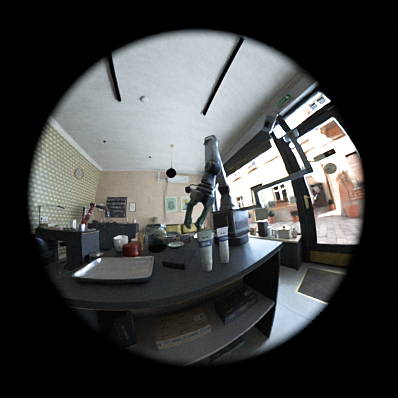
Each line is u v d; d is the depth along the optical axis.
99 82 0.487
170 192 3.293
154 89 0.859
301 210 0.929
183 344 0.140
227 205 0.524
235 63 0.554
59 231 0.665
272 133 1.255
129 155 2.239
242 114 1.362
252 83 0.774
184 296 0.147
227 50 0.419
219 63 0.580
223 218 0.511
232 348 0.169
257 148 1.550
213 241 0.573
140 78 0.656
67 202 1.173
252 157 1.779
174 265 0.264
